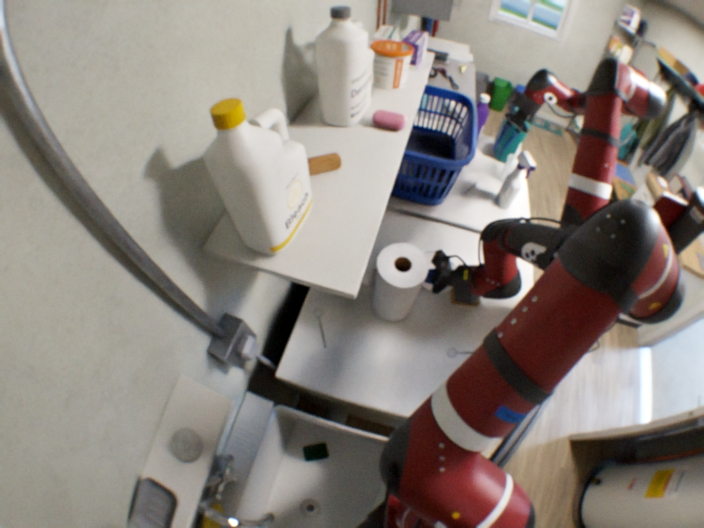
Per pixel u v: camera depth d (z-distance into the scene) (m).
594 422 1.505
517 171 0.993
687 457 0.659
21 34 0.082
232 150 0.330
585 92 0.687
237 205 0.402
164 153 0.359
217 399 0.496
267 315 0.925
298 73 0.659
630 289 0.207
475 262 0.998
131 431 0.379
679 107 1.384
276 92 0.598
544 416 1.567
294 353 0.829
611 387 1.622
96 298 0.297
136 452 0.389
